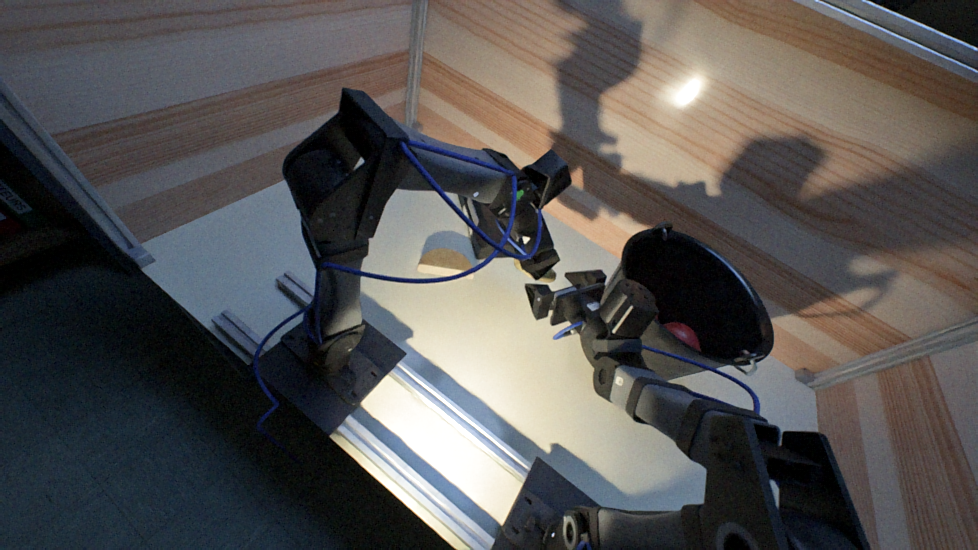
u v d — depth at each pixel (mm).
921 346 730
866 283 741
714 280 731
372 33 847
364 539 1055
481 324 780
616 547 372
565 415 703
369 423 602
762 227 785
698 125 737
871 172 635
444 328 750
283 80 733
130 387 1131
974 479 560
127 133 569
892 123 586
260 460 1105
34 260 1286
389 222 892
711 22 633
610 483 646
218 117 670
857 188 659
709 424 293
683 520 296
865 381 820
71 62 475
